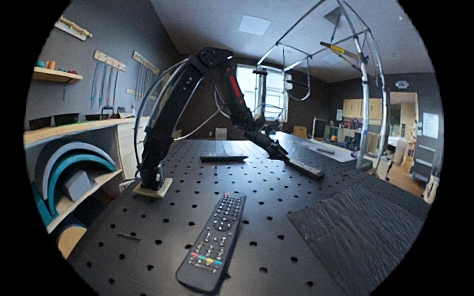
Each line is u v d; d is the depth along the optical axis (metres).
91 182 0.378
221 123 3.614
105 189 0.690
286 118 3.961
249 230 0.168
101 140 0.634
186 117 3.419
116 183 0.712
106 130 0.637
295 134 3.887
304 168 0.398
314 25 1.315
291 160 0.488
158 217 0.165
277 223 0.181
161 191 0.234
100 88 0.645
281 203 0.242
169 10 1.165
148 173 0.221
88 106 0.547
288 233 0.152
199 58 0.257
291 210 0.213
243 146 0.787
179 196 0.245
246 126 0.426
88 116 0.456
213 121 3.567
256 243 0.139
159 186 0.243
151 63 1.661
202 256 0.095
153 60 1.699
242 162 0.506
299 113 3.987
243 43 2.549
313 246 0.109
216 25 1.833
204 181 0.331
